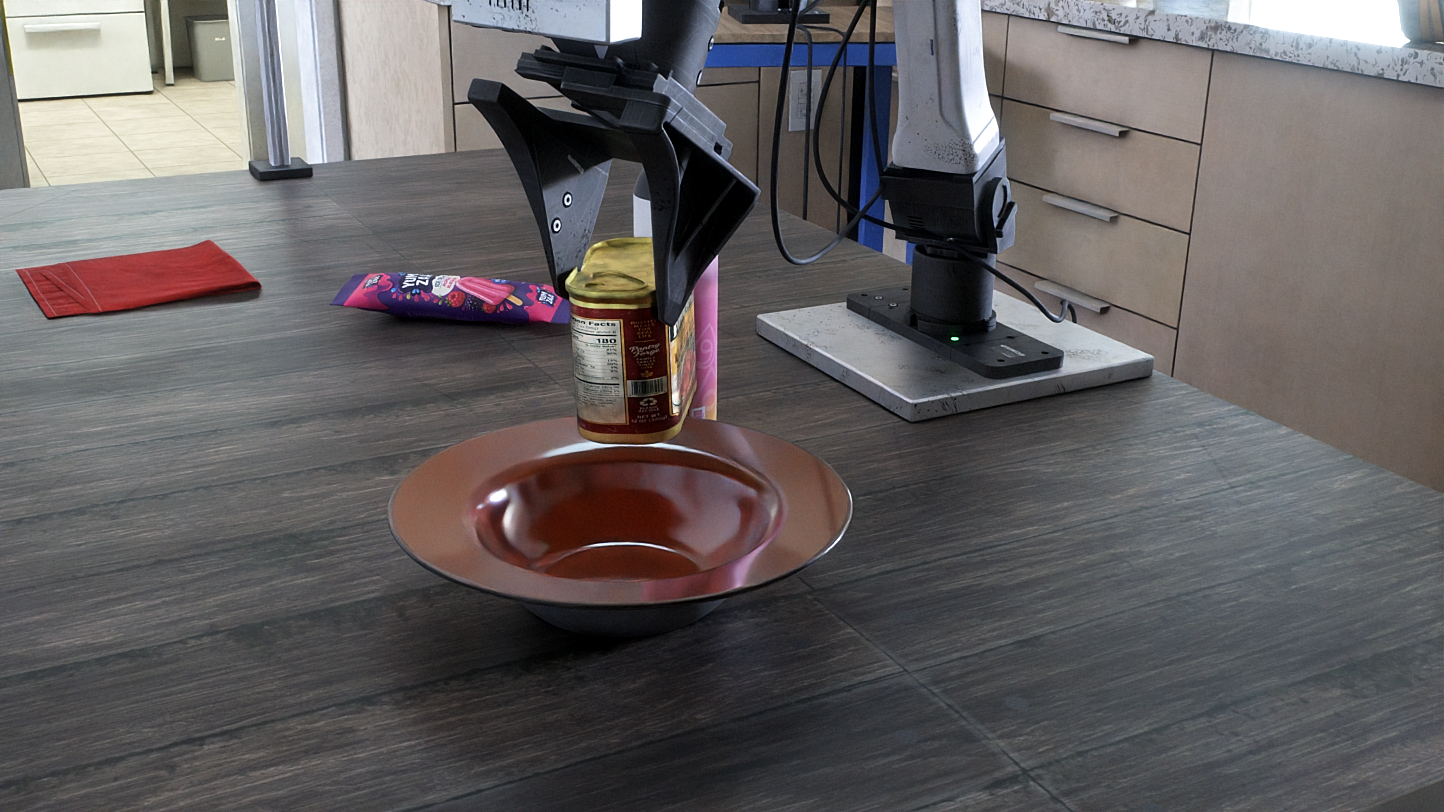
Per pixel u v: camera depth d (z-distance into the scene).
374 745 0.674
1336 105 2.024
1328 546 0.876
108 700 0.705
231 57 7.144
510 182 1.732
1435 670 0.748
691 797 0.641
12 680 0.720
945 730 0.692
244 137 5.173
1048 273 2.585
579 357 0.771
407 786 0.645
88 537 0.864
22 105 6.491
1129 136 2.367
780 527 0.773
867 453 0.997
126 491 0.923
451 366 1.144
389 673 0.731
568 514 0.853
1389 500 0.938
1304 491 0.949
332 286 1.335
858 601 0.806
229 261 1.373
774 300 1.315
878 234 2.780
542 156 0.751
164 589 0.807
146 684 0.718
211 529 0.876
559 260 0.777
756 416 1.056
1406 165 1.947
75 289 1.304
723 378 1.128
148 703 0.703
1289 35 2.043
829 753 0.673
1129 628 0.783
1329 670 0.746
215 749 0.669
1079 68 2.439
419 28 2.648
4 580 0.814
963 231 1.100
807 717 0.700
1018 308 1.248
